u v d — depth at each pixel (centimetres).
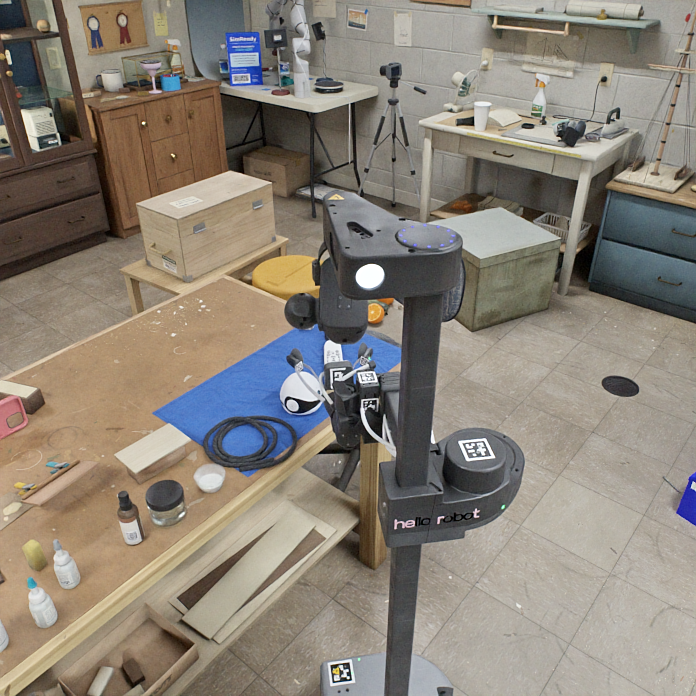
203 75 450.3
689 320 327.8
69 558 107.3
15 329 322.0
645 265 327.7
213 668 177.3
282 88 427.7
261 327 178.3
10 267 366.3
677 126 332.1
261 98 415.5
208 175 443.6
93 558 114.3
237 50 421.8
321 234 417.8
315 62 458.0
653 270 326.3
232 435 141.2
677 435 256.7
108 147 378.5
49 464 130.0
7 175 341.8
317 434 141.6
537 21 353.1
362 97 420.4
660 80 328.0
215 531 122.4
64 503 125.0
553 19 328.3
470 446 89.9
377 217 73.9
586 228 351.8
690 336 317.0
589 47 342.0
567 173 320.3
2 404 137.3
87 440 140.0
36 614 100.8
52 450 137.3
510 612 191.6
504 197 411.0
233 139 505.5
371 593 196.9
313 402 143.9
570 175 319.8
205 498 126.1
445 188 435.5
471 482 87.2
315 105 391.5
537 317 331.8
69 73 349.3
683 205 302.4
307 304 85.2
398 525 88.1
